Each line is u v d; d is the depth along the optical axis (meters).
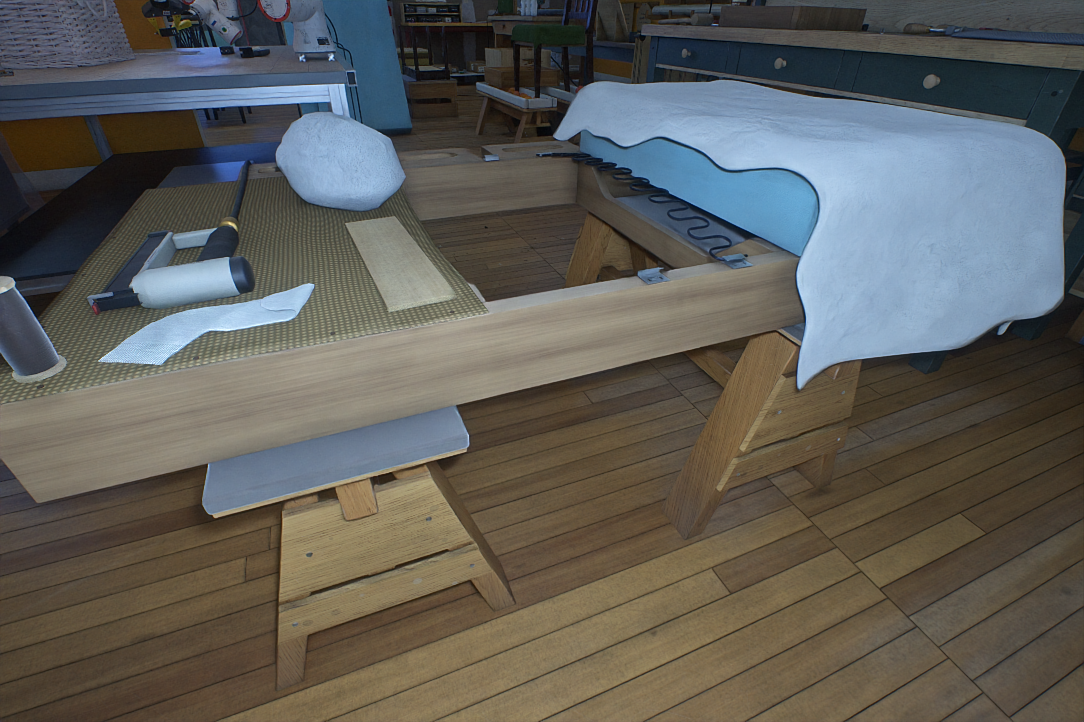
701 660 0.829
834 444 1.020
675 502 1.048
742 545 1.012
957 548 1.007
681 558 0.987
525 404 1.374
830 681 0.801
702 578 0.952
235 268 0.533
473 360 0.556
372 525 0.650
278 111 5.500
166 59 1.931
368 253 0.650
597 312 0.586
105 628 0.856
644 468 1.184
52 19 1.589
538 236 2.411
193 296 0.527
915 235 0.675
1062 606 0.903
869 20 1.999
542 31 3.309
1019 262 0.705
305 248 0.659
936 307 0.705
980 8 1.655
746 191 0.728
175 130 3.118
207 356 0.460
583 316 0.582
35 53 1.625
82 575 0.937
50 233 1.760
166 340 0.477
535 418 1.328
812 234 0.616
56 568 0.947
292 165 0.752
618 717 0.759
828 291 0.652
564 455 1.216
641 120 0.845
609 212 1.075
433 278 0.587
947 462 1.205
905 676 0.806
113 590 0.914
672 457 1.214
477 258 2.188
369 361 0.509
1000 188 0.665
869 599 0.917
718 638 0.859
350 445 0.525
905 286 0.699
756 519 1.065
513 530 1.038
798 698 0.781
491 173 1.099
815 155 0.590
